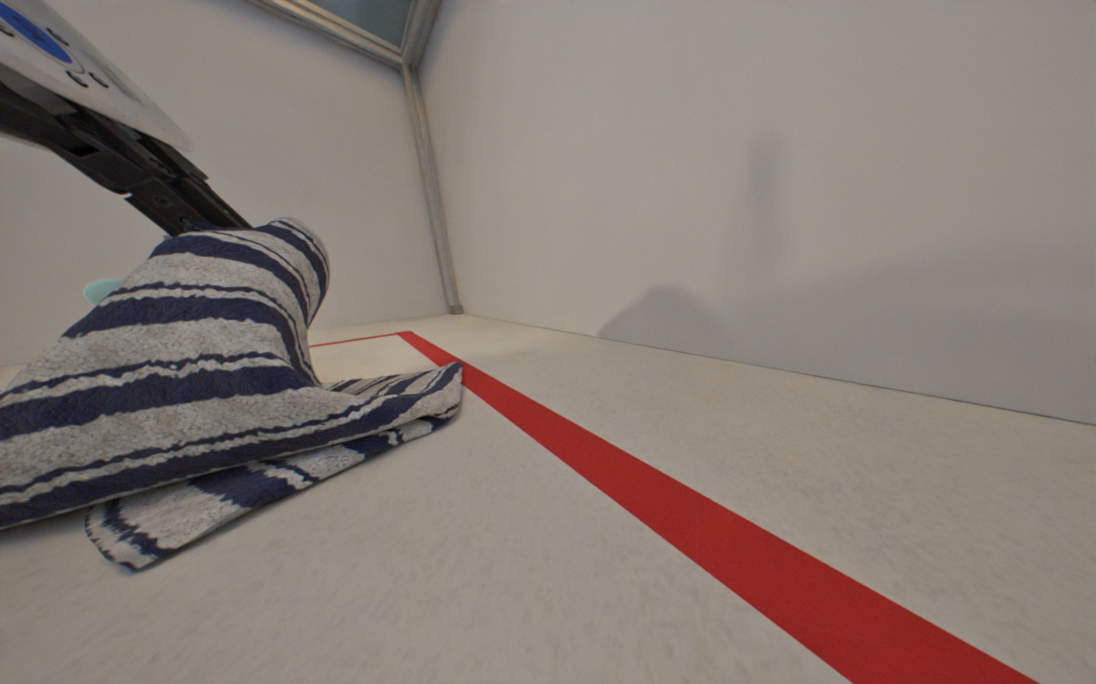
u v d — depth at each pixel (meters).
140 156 0.140
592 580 0.088
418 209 0.881
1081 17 0.135
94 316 0.116
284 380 0.126
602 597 0.083
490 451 0.159
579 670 0.068
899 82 0.179
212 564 0.099
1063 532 0.096
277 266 0.156
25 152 0.451
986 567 0.086
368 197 0.784
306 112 0.672
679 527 0.105
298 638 0.077
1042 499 0.109
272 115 0.634
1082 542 0.092
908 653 0.068
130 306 0.120
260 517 0.120
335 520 0.116
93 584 0.094
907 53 0.175
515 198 0.555
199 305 0.126
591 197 0.402
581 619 0.078
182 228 0.155
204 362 0.119
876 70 0.185
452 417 0.203
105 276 0.518
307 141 0.680
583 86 0.368
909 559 0.090
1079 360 0.155
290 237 0.177
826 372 0.242
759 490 0.121
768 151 0.238
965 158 0.168
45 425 0.107
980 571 0.085
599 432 0.173
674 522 0.107
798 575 0.086
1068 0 0.137
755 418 0.181
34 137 0.117
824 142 0.211
